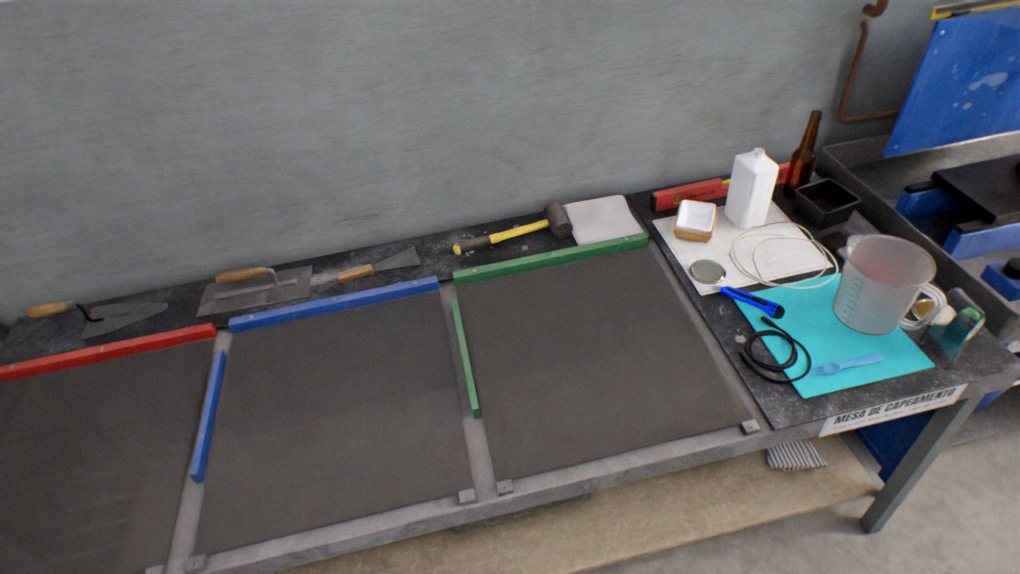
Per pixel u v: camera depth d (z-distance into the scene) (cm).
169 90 125.1
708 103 155.8
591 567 153.1
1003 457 183.8
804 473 165.9
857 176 172.1
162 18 116.1
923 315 127.7
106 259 148.2
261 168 141.1
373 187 151.0
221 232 150.1
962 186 144.4
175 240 148.8
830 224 150.1
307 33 123.6
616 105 150.3
